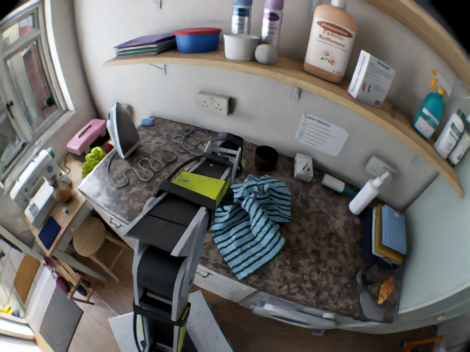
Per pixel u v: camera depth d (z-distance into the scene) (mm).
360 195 637
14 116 555
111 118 657
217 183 289
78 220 882
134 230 172
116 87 932
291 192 748
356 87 334
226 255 596
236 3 331
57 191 745
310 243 630
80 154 946
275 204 688
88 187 723
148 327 252
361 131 590
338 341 1070
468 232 192
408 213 647
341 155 723
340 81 393
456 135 211
